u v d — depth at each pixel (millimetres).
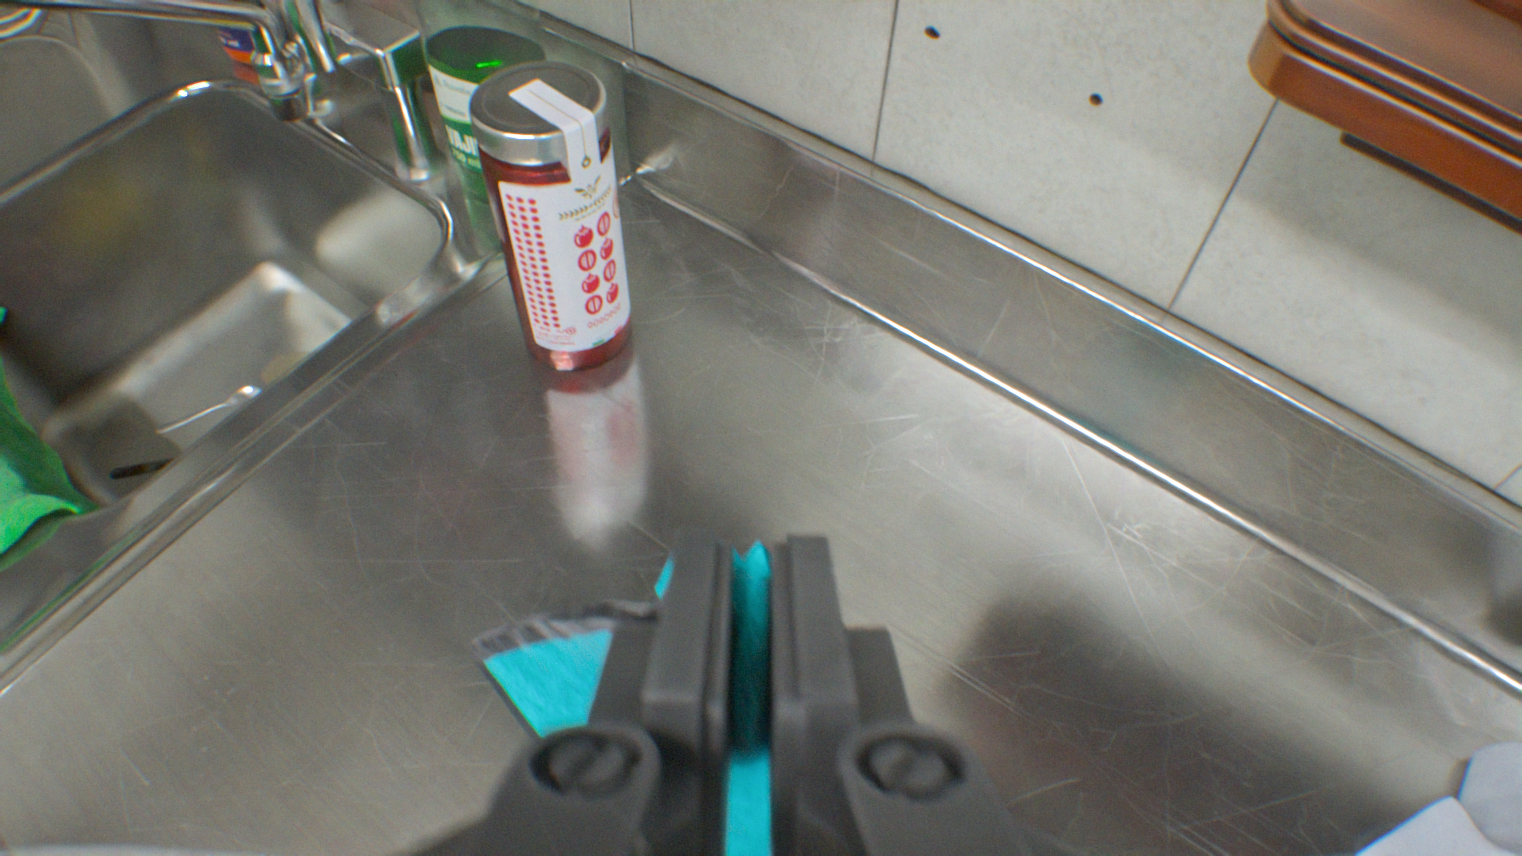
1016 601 509
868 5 494
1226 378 491
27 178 699
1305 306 450
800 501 541
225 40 777
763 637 107
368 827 414
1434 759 460
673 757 80
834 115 563
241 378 886
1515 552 439
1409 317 417
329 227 851
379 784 427
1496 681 489
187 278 881
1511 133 255
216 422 852
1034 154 494
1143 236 485
